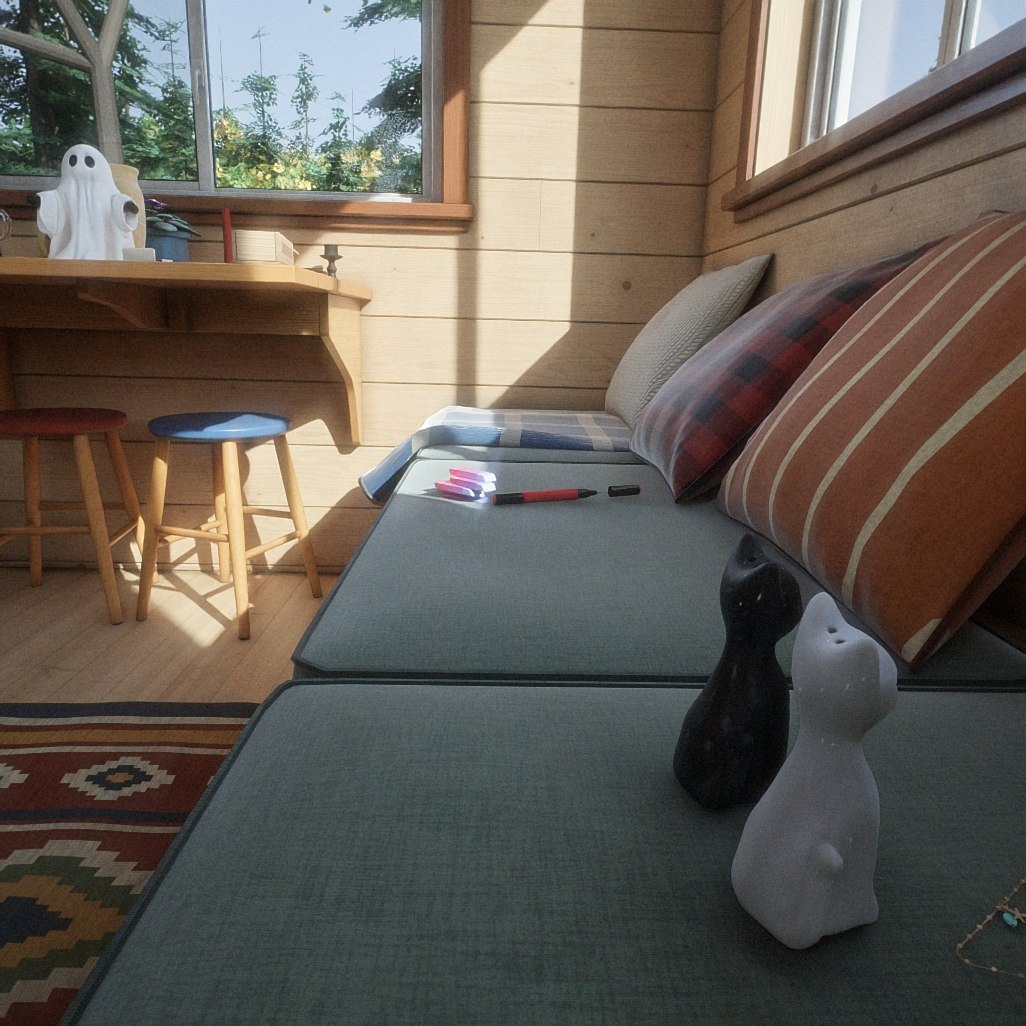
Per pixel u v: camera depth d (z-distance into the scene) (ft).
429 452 4.052
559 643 1.607
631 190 5.995
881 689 0.751
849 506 1.805
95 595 6.023
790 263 4.262
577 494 2.892
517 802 1.038
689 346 4.680
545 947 0.817
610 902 0.879
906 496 1.655
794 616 0.992
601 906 0.873
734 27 5.374
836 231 3.690
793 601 0.983
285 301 4.978
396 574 2.009
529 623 1.689
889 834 1.011
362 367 6.274
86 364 6.214
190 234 5.993
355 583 1.977
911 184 3.045
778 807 0.826
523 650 1.578
